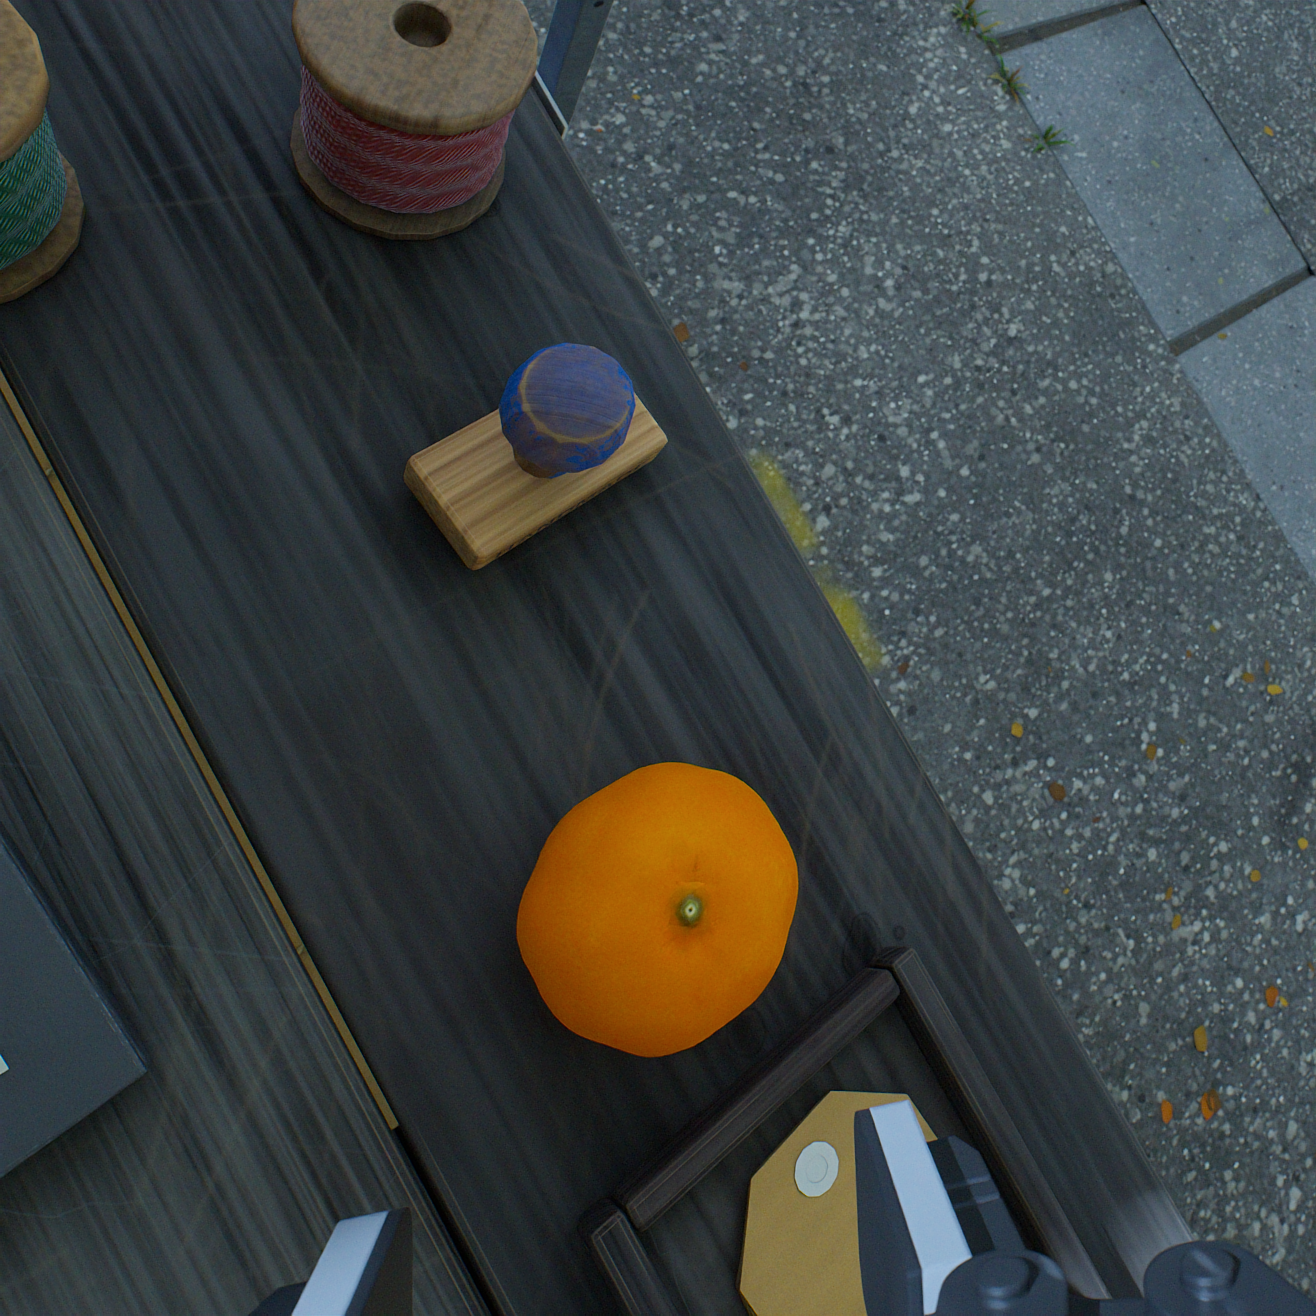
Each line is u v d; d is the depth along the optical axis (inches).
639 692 12.02
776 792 12.34
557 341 12.92
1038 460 54.41
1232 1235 45.59
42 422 10.33
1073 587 52.82
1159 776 51.49
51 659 9.79
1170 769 51.91
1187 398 60.63
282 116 12.31
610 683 11.91
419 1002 10.18
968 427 53.11
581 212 13.62
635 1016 9.47
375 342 11.96
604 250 13.59
